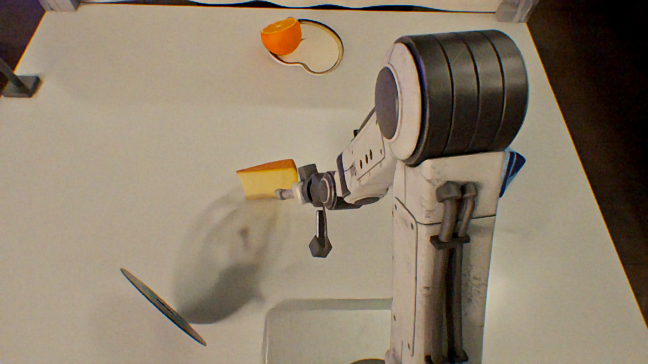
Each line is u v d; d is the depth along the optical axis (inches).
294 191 22.20
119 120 33.85
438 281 8.30
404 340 10.13
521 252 28.96
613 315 26.90
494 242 29.28
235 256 28.13
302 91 36.16
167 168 31.61
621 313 26.98
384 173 11.99
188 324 25.13
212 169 31.69
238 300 26.60
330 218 29.85
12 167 31.22
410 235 8.80
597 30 86.62
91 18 40.18
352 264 28.10
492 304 27.00
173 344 25.12
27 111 34.02
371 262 28.22
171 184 30.89
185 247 28.35
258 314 26.19
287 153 32.69
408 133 7.39
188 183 30.98
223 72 37.04
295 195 22.25
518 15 41.04
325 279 27.50
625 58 82.42
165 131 33.43
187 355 24.82
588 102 76.00
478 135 7.37
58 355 24.62
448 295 8.83
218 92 35.79
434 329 8.75
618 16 89.21
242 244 28.60
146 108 34.60
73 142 32.58
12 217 29.11
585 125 73.12
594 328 26.43
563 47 83.58
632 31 86.76
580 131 72.38
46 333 25.23
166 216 29.52
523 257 28.77
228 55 38.18
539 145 33.90
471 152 7.82
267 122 34.25
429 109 6.92
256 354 24.97
